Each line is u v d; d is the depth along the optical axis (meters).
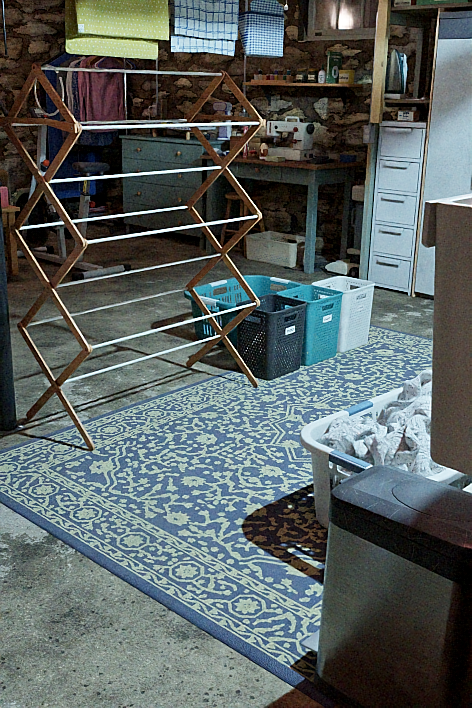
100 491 2.552
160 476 2.657
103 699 1.696
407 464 2.133
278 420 3.126
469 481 2.316
